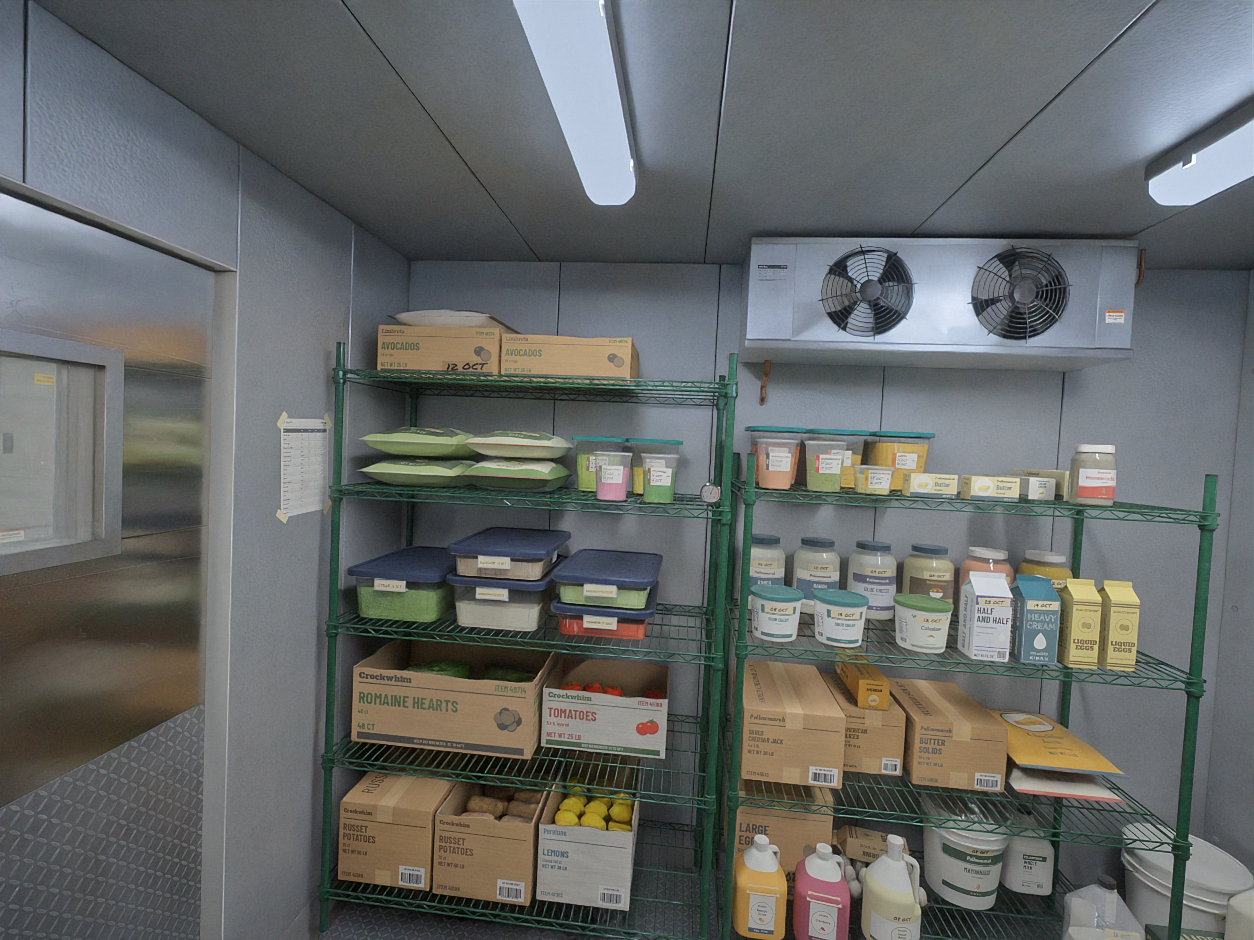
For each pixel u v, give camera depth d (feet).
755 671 6.661
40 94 3.245
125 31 3.412
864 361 6.515
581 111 3.477
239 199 4.700
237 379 4.767
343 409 6.262
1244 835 6.214
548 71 3.134
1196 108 3.667
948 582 6.319
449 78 3.715
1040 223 5.509
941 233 5.860
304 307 5.548
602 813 6.607
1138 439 6.654
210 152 4.393
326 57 3.564
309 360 5.660
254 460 5.001
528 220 6.022
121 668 4.023
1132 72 3.364
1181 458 6.611
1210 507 4.978
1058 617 5.177
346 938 6.065
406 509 7.647
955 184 4.816
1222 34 3.042
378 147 4.645
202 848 4.891
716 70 3.516
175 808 4.511
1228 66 3.278
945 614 5.337
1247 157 3.666
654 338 7.225
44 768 3.559
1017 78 3.462
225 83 3.880
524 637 7.522
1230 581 6.515
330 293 5.936
